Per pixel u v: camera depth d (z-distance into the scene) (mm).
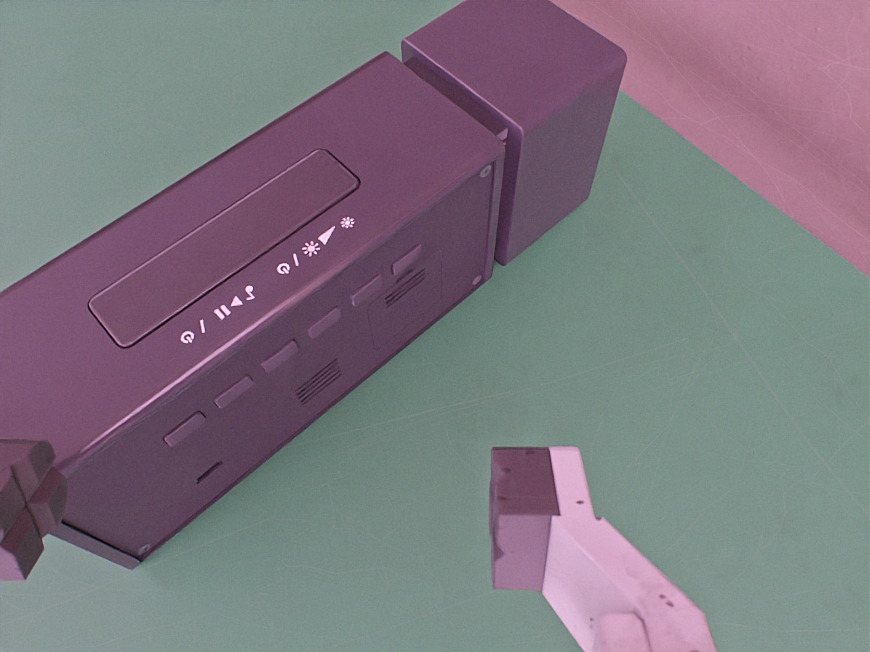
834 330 235
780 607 194
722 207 260
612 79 205
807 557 200
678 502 208
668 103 370
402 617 194
